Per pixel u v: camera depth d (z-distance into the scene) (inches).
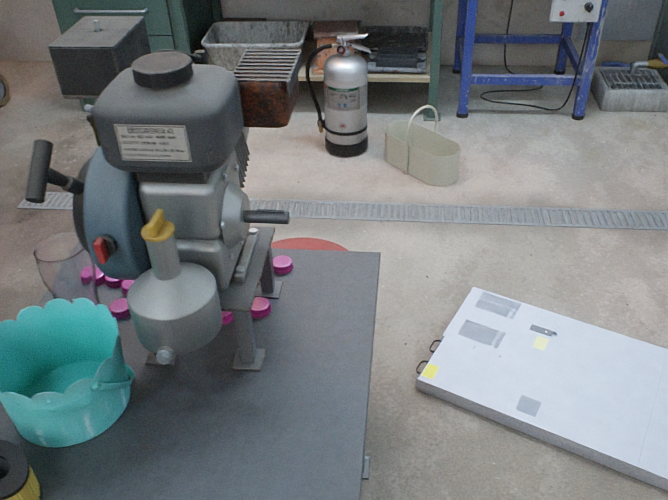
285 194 102.77
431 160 100.87
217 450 36.43
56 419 35.23
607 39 134.83
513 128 117.63
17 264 90.82
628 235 91.43
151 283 34.24
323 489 34.30
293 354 42.00
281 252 50.54
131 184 35.17
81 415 35.76
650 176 103.39
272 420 37.93
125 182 34.90
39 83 141.09
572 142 112.87
